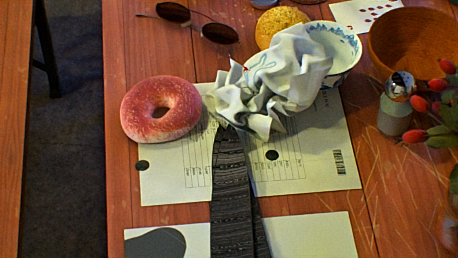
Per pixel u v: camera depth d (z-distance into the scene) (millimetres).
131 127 1029
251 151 1031
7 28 1566
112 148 1035
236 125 1035
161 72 1108
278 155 1027
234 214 963
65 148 2014
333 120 1059
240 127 1044
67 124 2057
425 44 1113
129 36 1146
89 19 2266
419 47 1114
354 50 1063
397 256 946
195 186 1001
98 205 1920
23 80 1492
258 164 1020
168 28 1154
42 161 1992
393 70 1095
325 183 1003
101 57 2186
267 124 1020
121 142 1040
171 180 1006
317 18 1165
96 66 2167
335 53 1096
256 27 1130
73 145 2019
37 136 2035
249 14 1169
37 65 2054
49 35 1963
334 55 1098
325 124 1055
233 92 1038
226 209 971
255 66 1054
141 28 1154
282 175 1010
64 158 1997
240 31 1151
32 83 2134
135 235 961
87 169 1978
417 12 1104
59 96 2102
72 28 2247
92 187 1948
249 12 1173
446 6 1179
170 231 964
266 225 969
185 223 972
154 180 1006
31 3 1605
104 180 1960
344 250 949
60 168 1980
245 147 1035
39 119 2066
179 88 1053
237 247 938
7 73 1501
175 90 1053
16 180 1366
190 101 1043
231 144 1020
